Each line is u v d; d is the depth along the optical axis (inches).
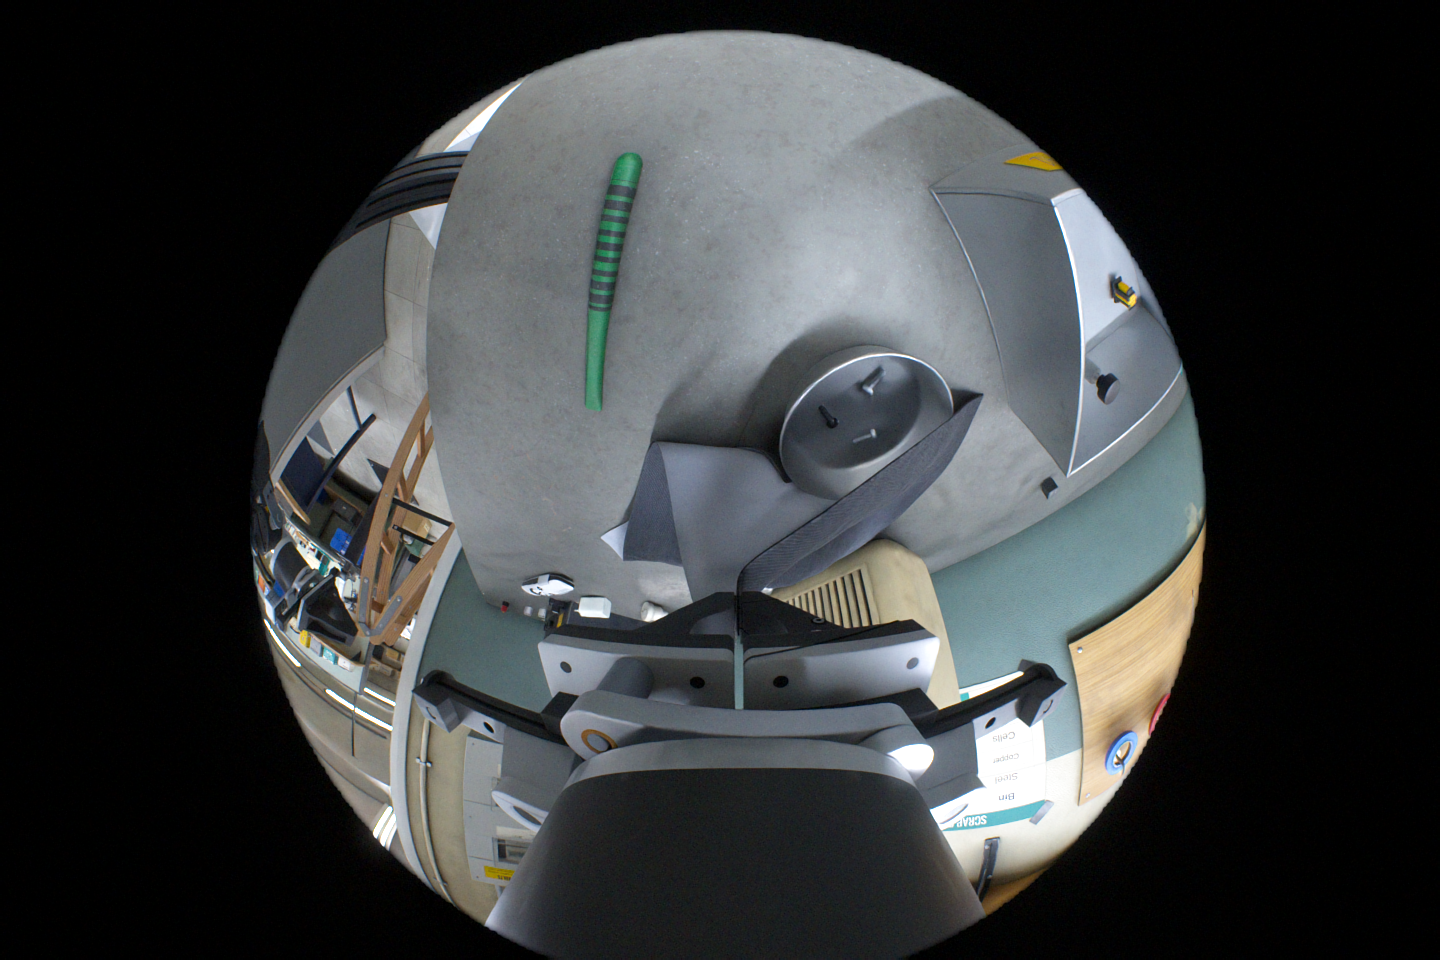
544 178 2.01
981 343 4.32
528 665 26.27
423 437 33.53
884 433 6.86
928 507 9.67
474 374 5.00
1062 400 2.78
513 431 6.69
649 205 2.87
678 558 9.63
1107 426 2.73
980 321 3.91
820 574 11.92
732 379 5.86
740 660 26.48
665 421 6.80
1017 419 5.78
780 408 6.48
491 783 13.74
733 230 3.33
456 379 4.97
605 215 2.68
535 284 3.68
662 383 5.91
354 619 41.27
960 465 7.67
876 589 9.09
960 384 5.33
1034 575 10.10
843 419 6.59
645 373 5.68
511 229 2.62
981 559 13.29
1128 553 5.03
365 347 16.81
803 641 2.02
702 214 3.08
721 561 6.09
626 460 7.89
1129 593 4.44
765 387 6.02
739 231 3.34
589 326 4.31
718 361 5.50
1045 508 9.56
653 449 7.35
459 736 16.04
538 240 2.98
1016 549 11.53
